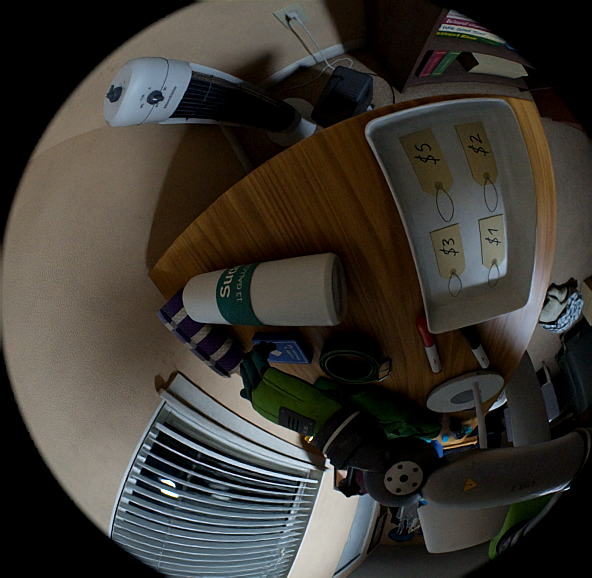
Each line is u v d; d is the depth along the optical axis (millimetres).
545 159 57
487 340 220
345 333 280
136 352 297
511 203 108
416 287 205
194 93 162
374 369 272
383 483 96
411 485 86
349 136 129
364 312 247
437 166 120
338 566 436
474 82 250
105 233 251
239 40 162
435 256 172
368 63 377
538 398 263
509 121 51
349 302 243
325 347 282
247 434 482
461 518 80
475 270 165
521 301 141
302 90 530
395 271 200
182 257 268
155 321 359
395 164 132
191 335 294
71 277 169
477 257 156
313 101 564
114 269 276
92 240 219
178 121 216
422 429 401
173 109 160
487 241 141
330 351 264
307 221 190
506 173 94
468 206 131
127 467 154
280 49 274
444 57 149
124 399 234
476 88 270
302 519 534
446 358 264
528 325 178
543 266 125
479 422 203
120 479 117
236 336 367
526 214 95
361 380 298
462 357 254
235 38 146
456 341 237
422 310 221
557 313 609
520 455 55
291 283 168
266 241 217
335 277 173
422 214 152
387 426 397
